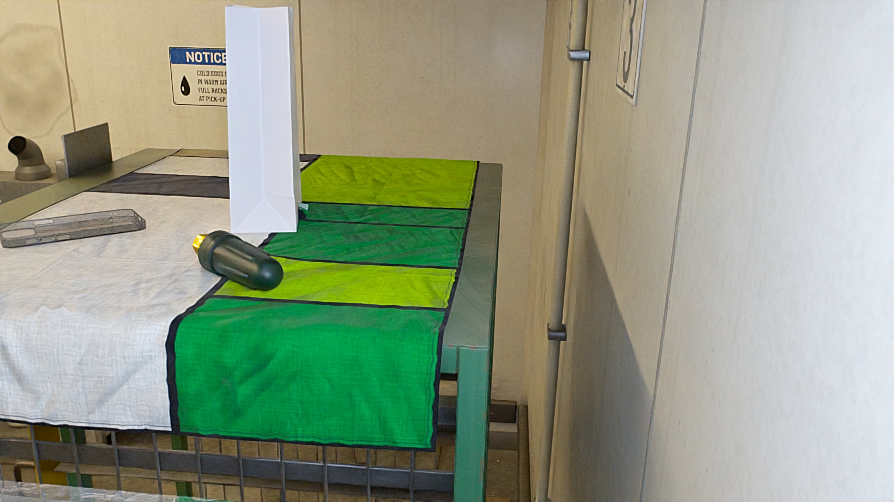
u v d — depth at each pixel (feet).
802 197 1.120
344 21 8.519
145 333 1.994
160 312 2.072
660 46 2.256
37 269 2.372
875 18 0.920
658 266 2.122
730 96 1.513
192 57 8.790
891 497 0.826
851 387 0.933
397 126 8.849
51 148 9.303
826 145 1.044
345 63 8.668
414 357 1.948
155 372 2.009
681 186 1.884
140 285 2.279
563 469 4.562
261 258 2.194
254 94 2.722
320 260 2.544
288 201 2.816
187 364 1.994
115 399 2.038
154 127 9.104
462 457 2.055
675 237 1.921
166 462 2.244
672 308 1.924
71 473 3.620
